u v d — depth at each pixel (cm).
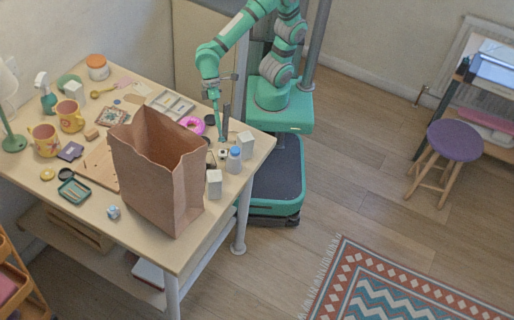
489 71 242.4
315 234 267.6
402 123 328.5
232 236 262.8
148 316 231.6
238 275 248.6
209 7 242.6
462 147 251.2
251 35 215.5
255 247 259.6
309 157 302.8
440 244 269.8
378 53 333.2
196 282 244.4
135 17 235.4
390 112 334.5
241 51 257.2
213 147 187.4
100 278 241.8
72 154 177.7
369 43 331.5
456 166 259.8
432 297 248.4
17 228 225.9
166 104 199.8
